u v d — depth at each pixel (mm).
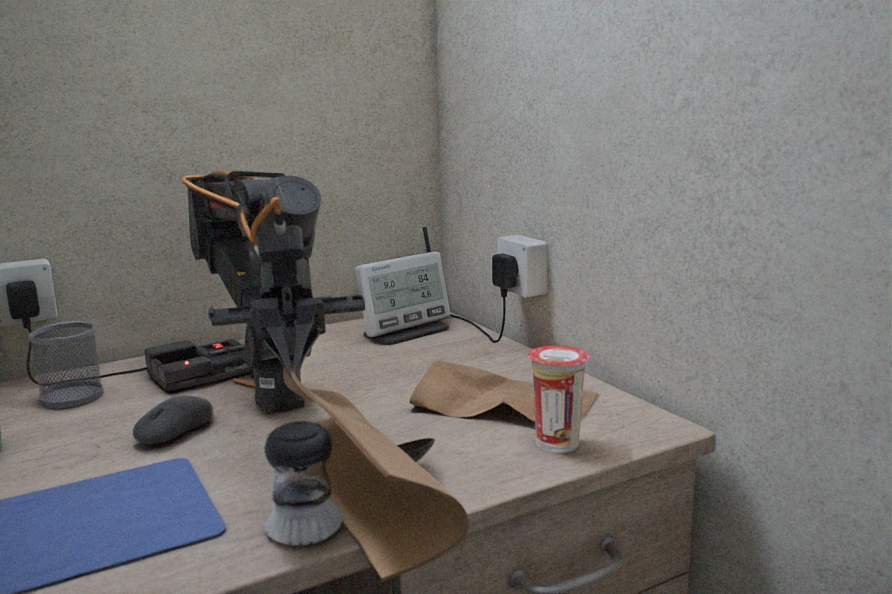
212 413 1023
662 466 930
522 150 1269
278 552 738
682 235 998
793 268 865
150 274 1287
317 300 889
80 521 791
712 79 923
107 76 1197
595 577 875
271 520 761
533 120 1233
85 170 1209
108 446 966
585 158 1139
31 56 1143
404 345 1318
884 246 772
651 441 949
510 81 1271
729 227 932
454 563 830
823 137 812
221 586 689
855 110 778
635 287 1086
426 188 1506
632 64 1031
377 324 1320
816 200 829
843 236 808
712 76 922
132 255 1268
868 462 820
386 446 758
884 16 740
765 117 868
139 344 1301
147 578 703
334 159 1403
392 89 1430
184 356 1195
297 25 1323
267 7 1293
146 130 1240
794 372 883
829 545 875
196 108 1270
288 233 852
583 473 875
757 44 864
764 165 878
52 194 1193
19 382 1188
